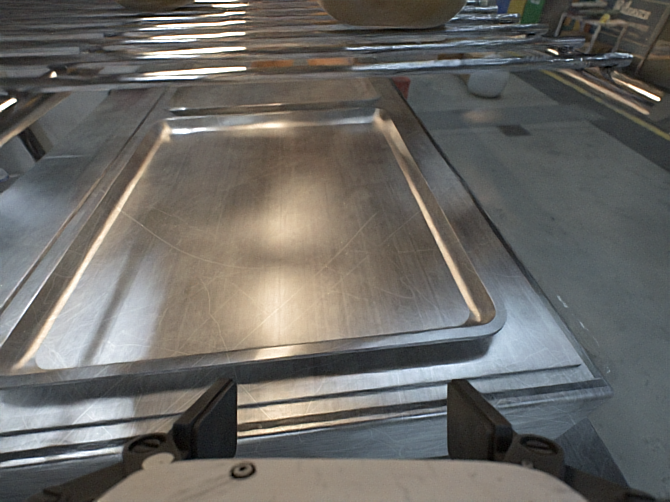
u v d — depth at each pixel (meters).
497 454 0.096
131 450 0.092
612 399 1.209
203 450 0.103
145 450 0.090
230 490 0.062
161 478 0.067
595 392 0.211
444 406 0.205
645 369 1.290
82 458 0.186
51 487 0.080
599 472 0.268
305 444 0.206
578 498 0.062
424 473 0.068
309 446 0.209
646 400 1.205
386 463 0.072
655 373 1.278
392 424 0.200
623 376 1.270
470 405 0.113
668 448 1.094
